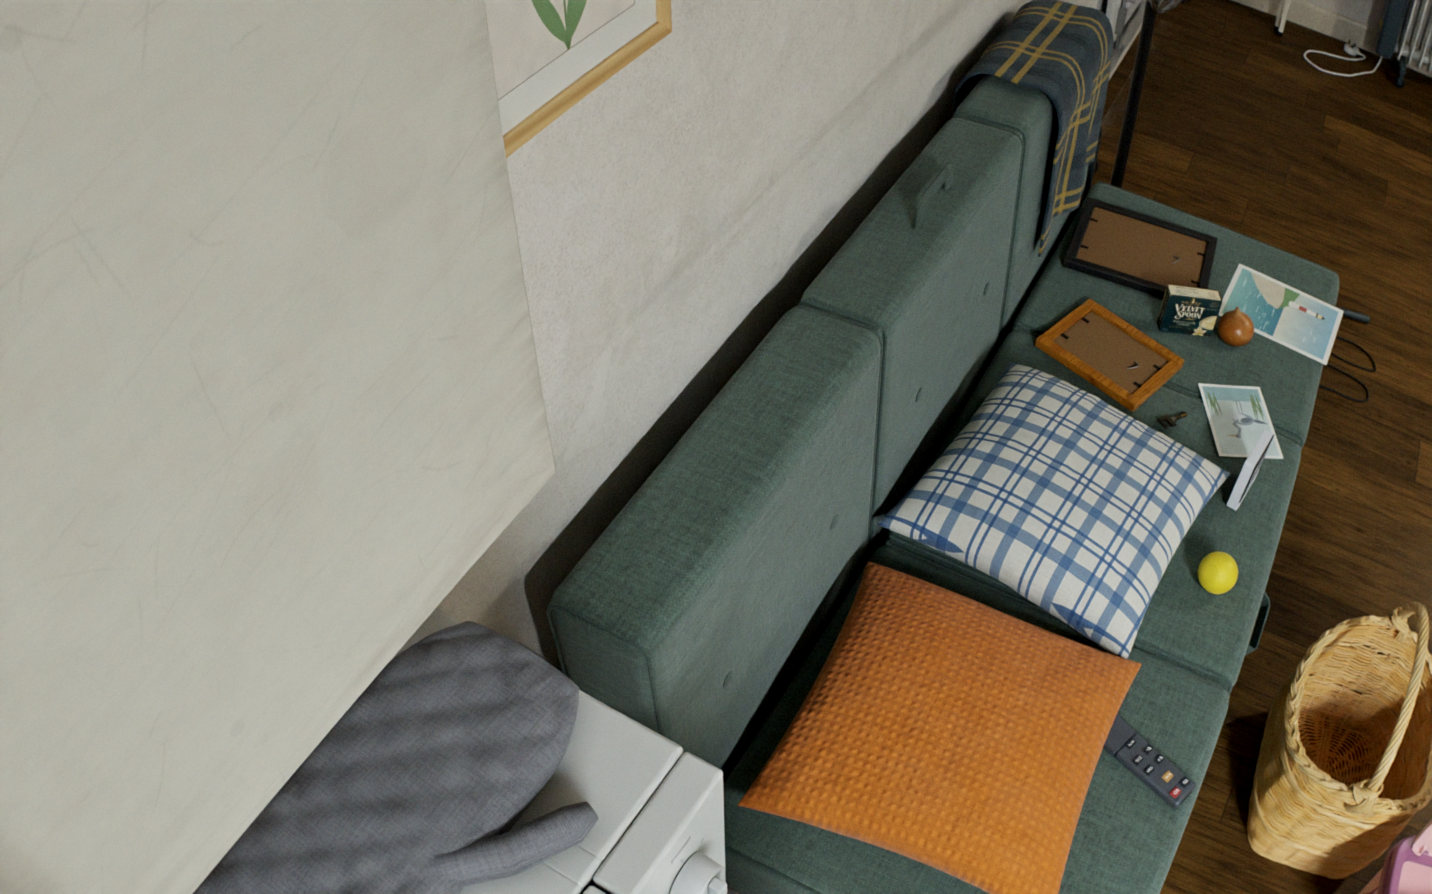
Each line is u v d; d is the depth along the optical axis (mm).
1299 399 1986
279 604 440
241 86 328
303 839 685
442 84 412
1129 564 1624
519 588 1342
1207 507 1822
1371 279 2912
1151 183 3195
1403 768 1812
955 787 1376
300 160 364
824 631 1700
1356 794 1571
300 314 394
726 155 1391
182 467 367
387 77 385
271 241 367
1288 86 3646
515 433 555
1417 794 1595
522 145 999
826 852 1453
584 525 1431
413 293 447
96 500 336
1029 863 1333
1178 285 2186
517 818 718
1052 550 1638
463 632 801
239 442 389
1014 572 1658
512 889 695
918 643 1514
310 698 480
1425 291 2882
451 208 447
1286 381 2018
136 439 344
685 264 1407
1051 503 1672
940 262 1643
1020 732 1421
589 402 1326
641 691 1265
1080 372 2024
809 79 1517
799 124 1544
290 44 338
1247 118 3475
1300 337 2099
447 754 727
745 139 1419
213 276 349
